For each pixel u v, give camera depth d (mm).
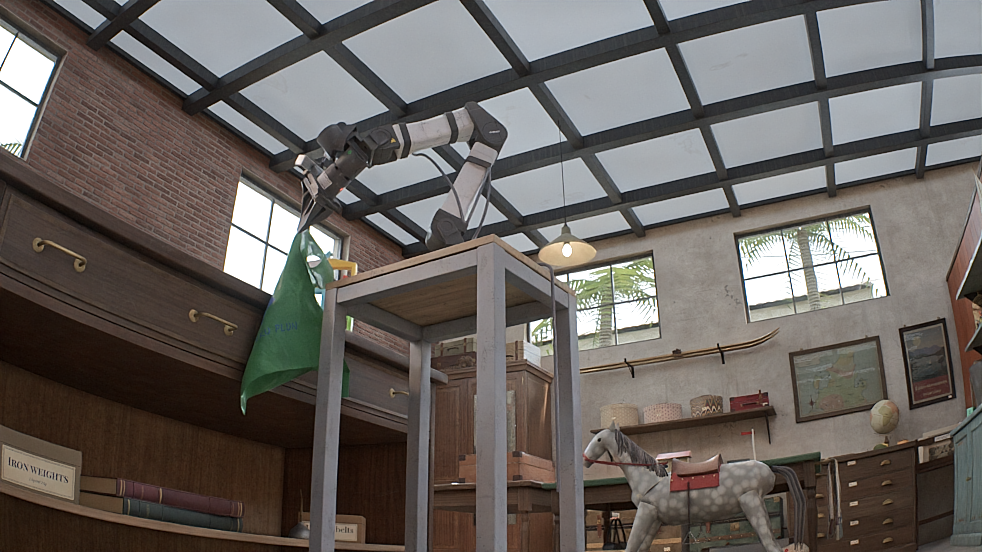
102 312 996
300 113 4891
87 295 973
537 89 4503
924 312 4928
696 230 6302
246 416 1586
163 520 1153
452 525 5802
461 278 1291
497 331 1091
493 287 1114
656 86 4585
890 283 5182
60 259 932
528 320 1410
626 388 6111
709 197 6016
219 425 1729
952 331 4723
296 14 3790
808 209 5802
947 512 4003
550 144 5298
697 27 3835
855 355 5153
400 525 1764
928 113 4367
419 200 5888
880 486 4097
